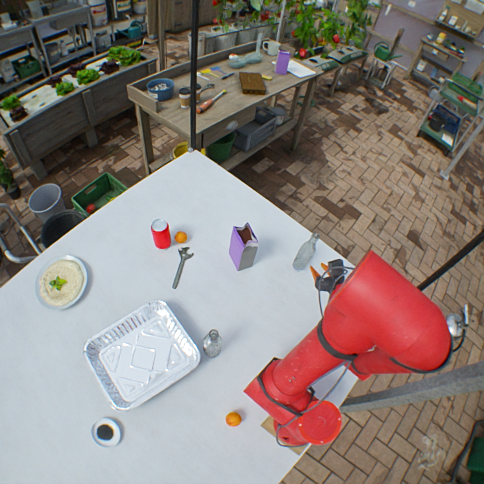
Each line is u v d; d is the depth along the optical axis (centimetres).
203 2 418.5
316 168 264.4
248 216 124.3
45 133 196.6
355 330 43.2
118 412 78.8
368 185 260.7
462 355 176.4
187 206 124.2
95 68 227.5
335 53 313.0
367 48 493.2
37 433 70.1
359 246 221.6
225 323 98.9
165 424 78.9
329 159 274.0
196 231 117.8
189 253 112.1
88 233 112.4
